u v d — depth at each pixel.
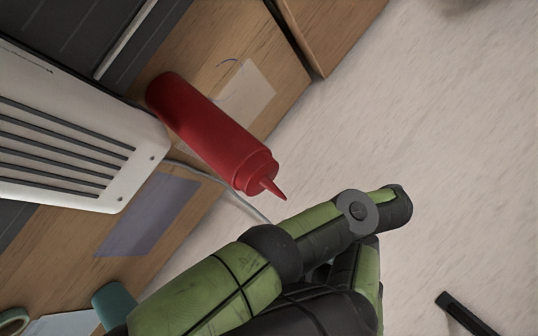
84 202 0.360
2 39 0.254
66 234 0.484
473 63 0.592
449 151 0.578
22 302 0.506
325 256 0.117
